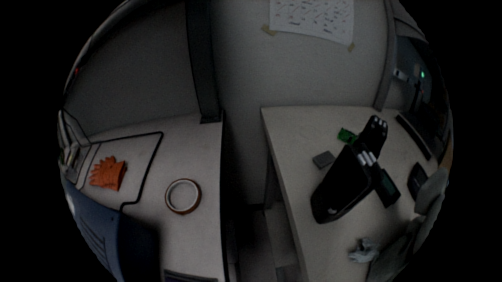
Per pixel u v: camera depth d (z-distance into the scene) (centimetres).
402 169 23.5
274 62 37.7
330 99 48.2
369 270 8.6
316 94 46.3
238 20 28.2
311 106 46.5
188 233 17.3
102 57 20.0
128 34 20.7
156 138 34.5
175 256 13.7
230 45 32.9
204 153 30.6
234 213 81.6
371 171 10.5
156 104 40.0
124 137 34.1
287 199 23.0
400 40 25.5
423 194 7.0
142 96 36.7
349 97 48.3
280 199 99.6
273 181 62.6
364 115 43.9
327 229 17.5
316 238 16.7
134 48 25.1
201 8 20.4
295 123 38.8
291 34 32.1
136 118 41.3
